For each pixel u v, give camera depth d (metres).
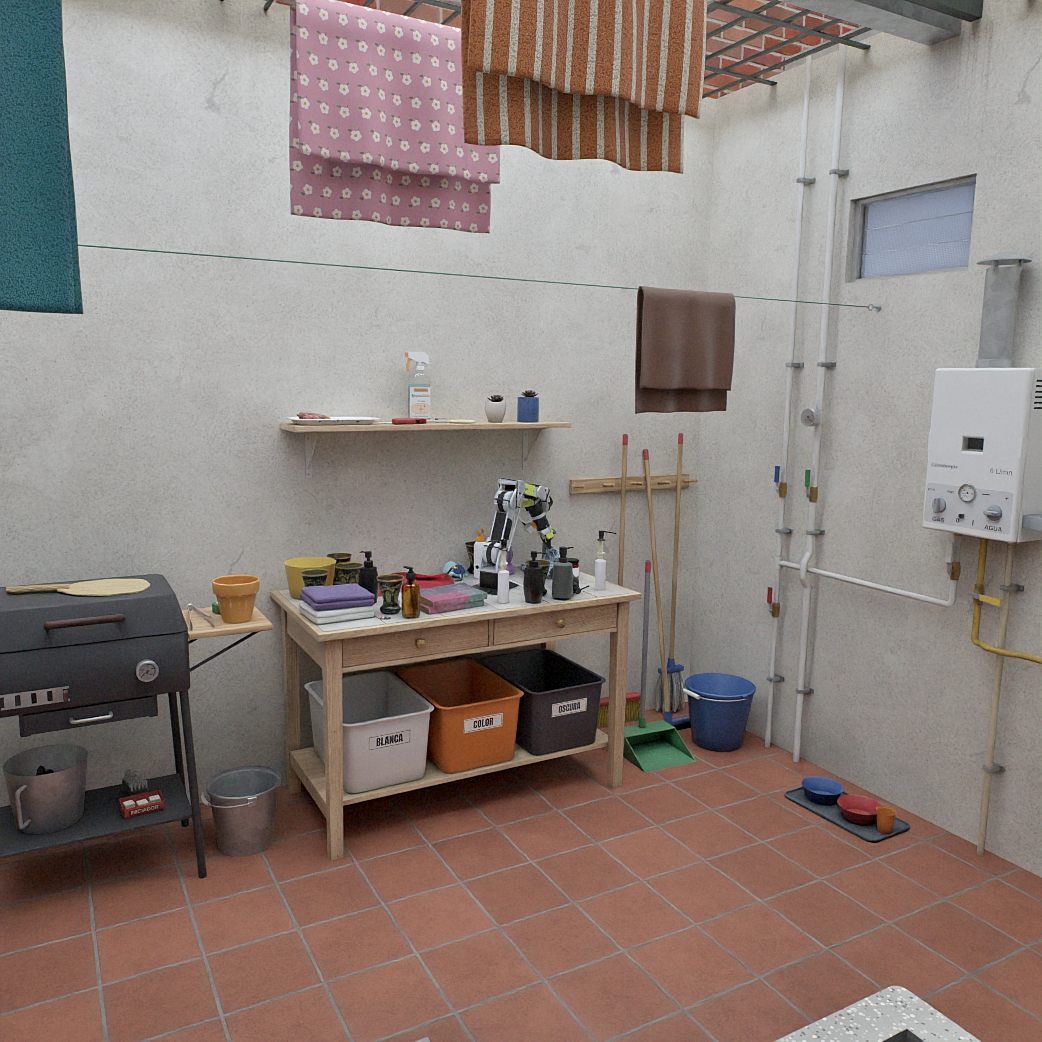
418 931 2.431
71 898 2.561
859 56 3.154
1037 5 2.599
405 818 3.057
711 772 3.454
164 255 2.843
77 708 2.445
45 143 1.163
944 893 2.651
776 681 3.700
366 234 3.153
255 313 3.005
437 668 3.412
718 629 4.001
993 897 2.634
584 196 3.563
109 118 2.715
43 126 1.159
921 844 2.933
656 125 1.321
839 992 2.211
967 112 2.809
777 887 2.670
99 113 2.700
